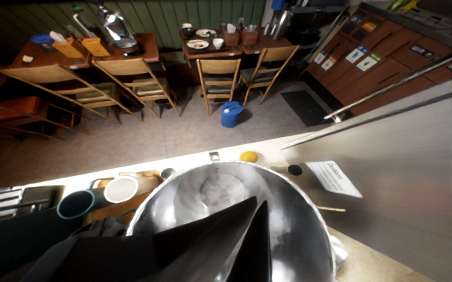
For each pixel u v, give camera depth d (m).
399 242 0.145
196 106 1.561
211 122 1.452
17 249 0.166
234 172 0.241
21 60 0.757
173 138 1.332
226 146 1.311
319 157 0.215
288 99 1.675
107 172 0.305
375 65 1.099
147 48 0.874
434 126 0.098
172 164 0.321
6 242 0.160
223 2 1.060
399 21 0.911
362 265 0.241
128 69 0.758
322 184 0.228
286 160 0.318
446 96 0.092
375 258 0.247
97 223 0.060
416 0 0.973
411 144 0.112
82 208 0.219
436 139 0.099
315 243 0.105
